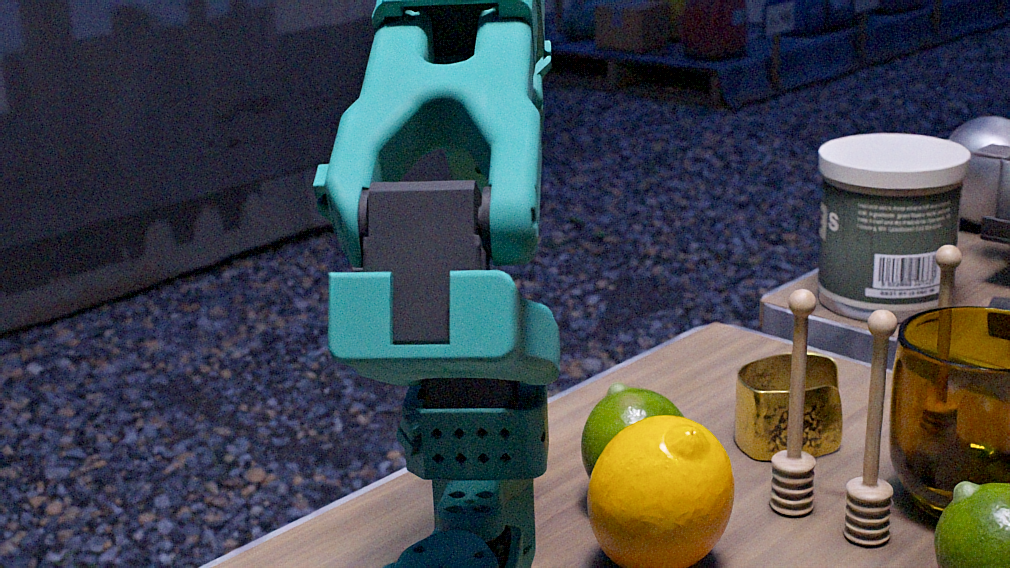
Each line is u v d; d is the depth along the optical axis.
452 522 0.447
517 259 0.353
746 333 0.824
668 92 4.898
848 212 0.816
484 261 0.351
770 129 4.366
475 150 0.390
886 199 0.798
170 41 2.991
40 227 2.874
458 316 0.339
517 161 0.360
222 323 2.928
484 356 0.337
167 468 2.289
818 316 0.846
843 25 5.265
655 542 0.532
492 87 0.389
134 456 2.342
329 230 3.544
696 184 3.799
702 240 3.309
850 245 0.821
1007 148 0.887
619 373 0.776
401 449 2.307
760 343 0.808
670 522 0.526
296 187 3.355
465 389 0.461
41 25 2.760
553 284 3.063
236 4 3.098
